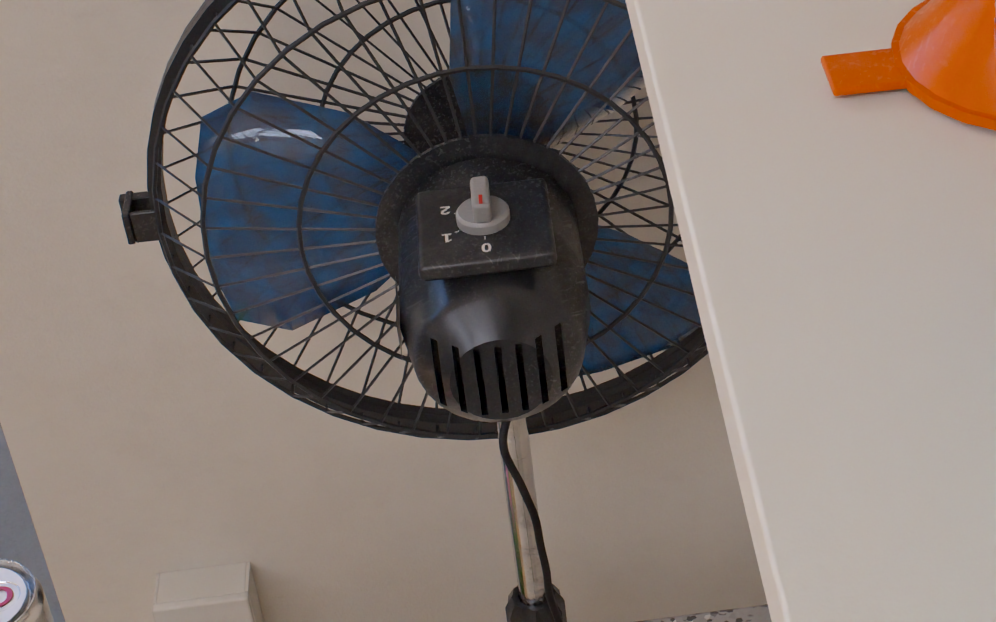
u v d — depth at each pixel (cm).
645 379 138.8
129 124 142.9
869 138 47.7
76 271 149.6
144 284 151.0
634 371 140.0
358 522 167.8
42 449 159.0
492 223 111.6
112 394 156.7
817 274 43.3
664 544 173.7
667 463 168.3
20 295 150.2
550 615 138.3
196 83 141.6
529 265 110.4
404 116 131.4
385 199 121.2
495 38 116.1
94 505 163.1
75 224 147.2
